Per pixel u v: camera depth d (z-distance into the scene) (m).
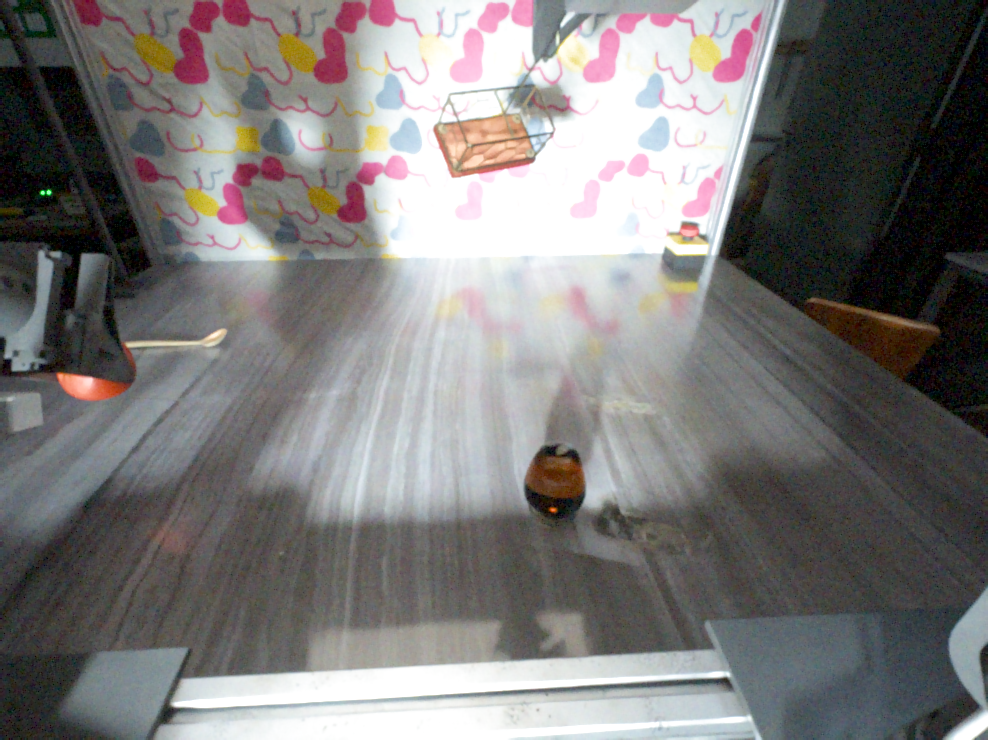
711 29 0.872
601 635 0.346
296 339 0.739
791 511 0.444
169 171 0.955
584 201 1.029
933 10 1.733
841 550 0.408
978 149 1.684
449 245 1.067
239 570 0.392
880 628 0.304
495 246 1.073
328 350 0.709
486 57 0.877
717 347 0.714
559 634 0.347
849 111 2.137
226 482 0.478
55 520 0.437
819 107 2.334
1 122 1.589
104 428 0.552
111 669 0.284
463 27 0.851
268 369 0.663
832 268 2.234
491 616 0.358
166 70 0.863
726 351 0.704
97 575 0.389
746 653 0.291
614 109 0.935
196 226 1.016
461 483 0.476
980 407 2.104
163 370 0.661
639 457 0.508
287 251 1.056
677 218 1.060
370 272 0.993
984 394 2.070
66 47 0.814
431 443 0.528
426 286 0.926
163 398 0.603
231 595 0.373
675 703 0.273
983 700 0.191
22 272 0.354
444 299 0.871
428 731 0.261
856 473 0.487
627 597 0.371
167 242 1.031
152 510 0.447
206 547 0.412
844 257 2.159
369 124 0.927
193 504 0.453
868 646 0.294
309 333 0.756
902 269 1.927
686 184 1.020
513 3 0.836
